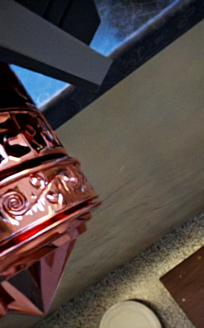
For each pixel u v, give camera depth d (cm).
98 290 107.6
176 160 50.4
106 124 30.9
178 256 103.1
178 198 72.4
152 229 85.7
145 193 55.9
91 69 6.1
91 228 55.7
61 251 6.0
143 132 36.5
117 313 99.4
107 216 55.0
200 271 99.3
